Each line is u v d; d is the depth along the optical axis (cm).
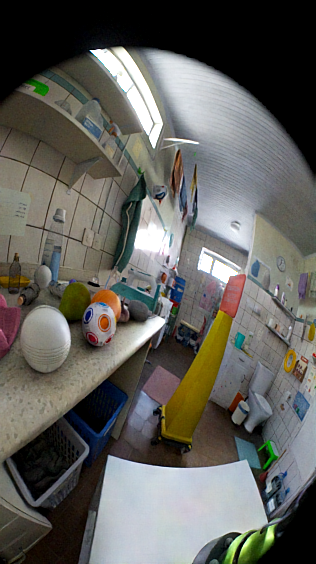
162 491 21.6
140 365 76.4
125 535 12.3
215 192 152.2
